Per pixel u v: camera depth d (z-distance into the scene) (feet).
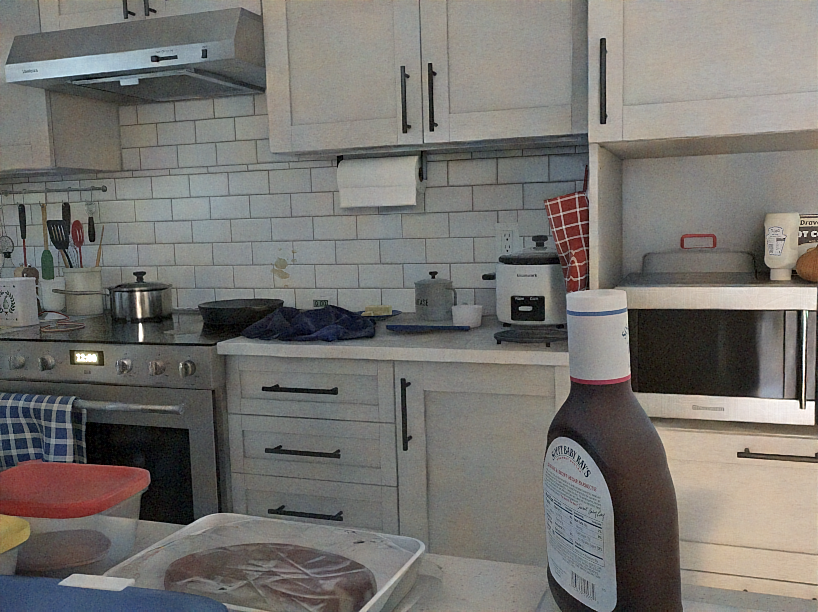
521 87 6.561
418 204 8.055
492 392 5.944
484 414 6.011
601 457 1.723
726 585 5.539
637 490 1.686
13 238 9.832
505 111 6.600
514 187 7.714
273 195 8.587
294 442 6.584
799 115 5.072
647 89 5.377
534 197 7.661
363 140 7.042
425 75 6.791
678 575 1.737
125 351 6.798
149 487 9.233
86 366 6.954
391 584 1.897
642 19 5.340
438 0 6.683
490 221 7.830
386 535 2.182
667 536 1.705
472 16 6.630
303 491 6.577
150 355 6.718
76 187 9.434
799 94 5.059
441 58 6.729
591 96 5.476
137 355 6.762
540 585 2.103
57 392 7.067
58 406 6.770
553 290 6.721
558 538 1.884
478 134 6.696
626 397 1.777
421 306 7.580
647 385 5.738
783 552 5.392
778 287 5.360
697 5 5.220
